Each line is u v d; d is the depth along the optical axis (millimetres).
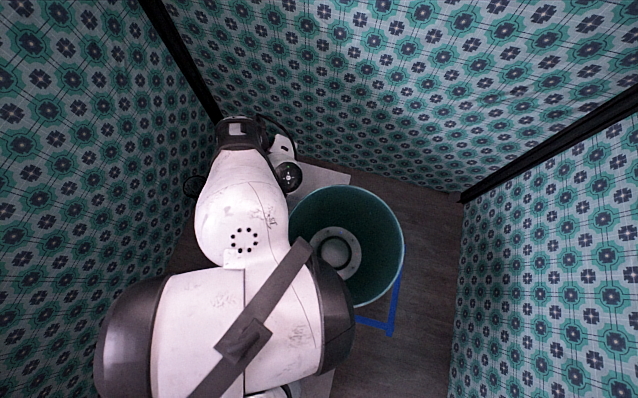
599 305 402
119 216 576
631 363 346
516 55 419
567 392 414
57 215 446
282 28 489
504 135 589
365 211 749
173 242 809
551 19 361
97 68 446
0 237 376
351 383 717
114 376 170
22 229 400
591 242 440
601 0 329
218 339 187
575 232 473
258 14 475
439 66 474
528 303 533
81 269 519
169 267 805
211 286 209
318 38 488
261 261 240
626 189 408
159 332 182
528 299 535
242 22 500
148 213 665
